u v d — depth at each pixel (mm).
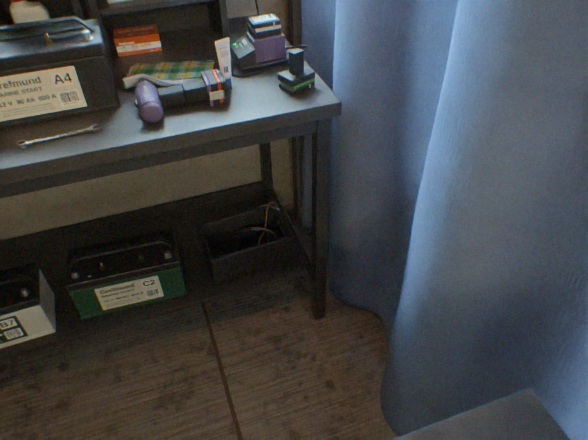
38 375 1709
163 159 1215
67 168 1119
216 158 2068
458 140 848
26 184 1136
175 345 1787
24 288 1509
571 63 668
